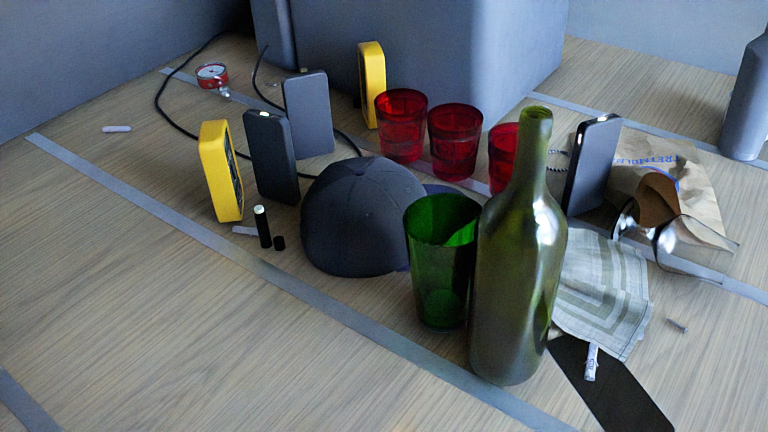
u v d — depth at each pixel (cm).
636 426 59.4
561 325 69.3
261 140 82.9
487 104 98.3
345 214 73.6
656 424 59.5
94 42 114.1
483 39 90.6
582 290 72.5
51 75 109.4
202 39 135.1
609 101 110.2
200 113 111.6
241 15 141.8
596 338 67.6
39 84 108.1
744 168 92.9
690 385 62.8
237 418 61.9
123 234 85.4
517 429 59.9
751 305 71.1
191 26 131.3
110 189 94.0
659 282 74.7
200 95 117.2
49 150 103.5
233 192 82.1
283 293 75.5
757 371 63.7
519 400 62.3
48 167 99.6
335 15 104.9
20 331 71.7
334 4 103.6
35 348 69.6
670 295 72.9
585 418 60.5
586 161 78.8
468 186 91.2
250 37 138.4
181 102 115.3
